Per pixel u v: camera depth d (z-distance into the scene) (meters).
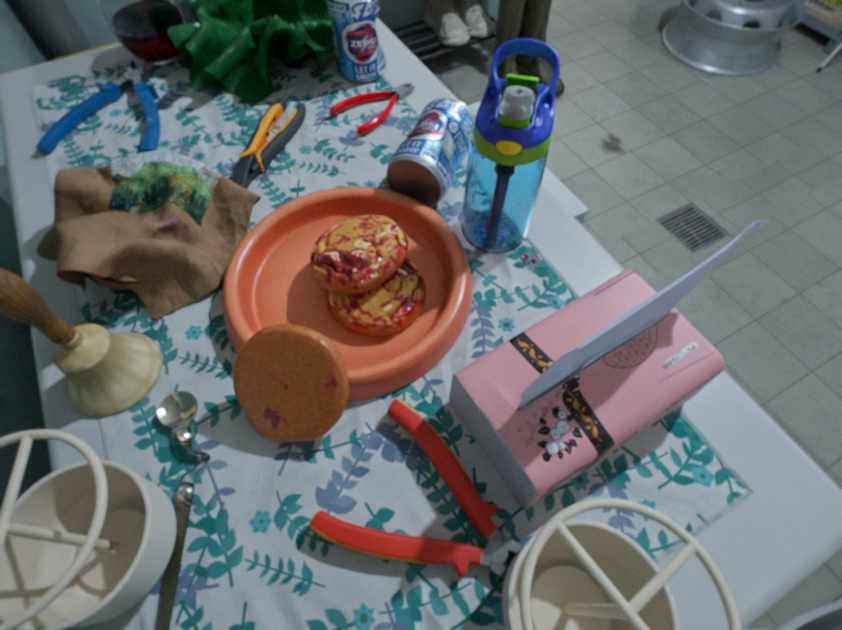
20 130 0.611
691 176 1.780
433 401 0.415
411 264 0.463
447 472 0.368
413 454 0.391
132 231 0.442
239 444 0.396
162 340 0.448
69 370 0.374
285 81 0.664
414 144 0.488
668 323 0.371
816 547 0.355
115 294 0.475
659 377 0.350
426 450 0.378
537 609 0.323
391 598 0.337
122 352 0.402
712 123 1.943
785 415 1.291
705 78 2.107
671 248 1.599
